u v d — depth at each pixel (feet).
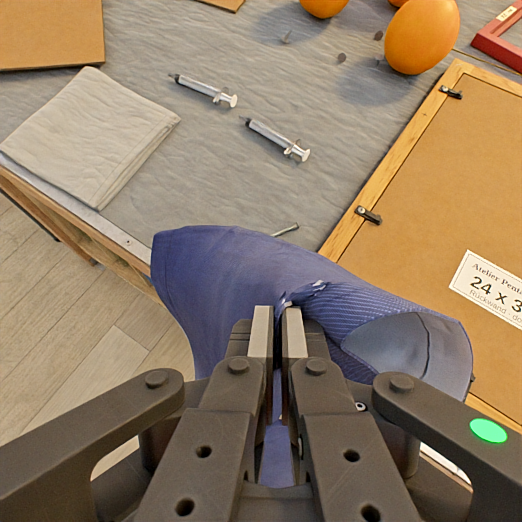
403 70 1.188
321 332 0.366
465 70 1.200
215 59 1.268
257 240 0.706
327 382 0.256
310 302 0.393
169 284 0.891
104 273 4.091
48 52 1.205
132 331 3.829
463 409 0.227
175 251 0.877
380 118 1.169
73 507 0.201
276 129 1.140
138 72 1.233
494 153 1.060
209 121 1.148
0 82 1.199
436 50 1.096
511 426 0.758
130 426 0.221
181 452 0.174
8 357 3.695
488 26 1.292
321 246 0.974
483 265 0.910
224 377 0.263
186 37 1.312
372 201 0.980
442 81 1.177
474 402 0.776
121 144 1.071
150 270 0.942
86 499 0.207
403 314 0.567
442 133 1.088
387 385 0.252
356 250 0.921
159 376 0.256
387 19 1.377
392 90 1.222
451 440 0.202
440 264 0.910
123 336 3.806
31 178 1.048
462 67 1.205
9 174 1.071
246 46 1.299
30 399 3.538
